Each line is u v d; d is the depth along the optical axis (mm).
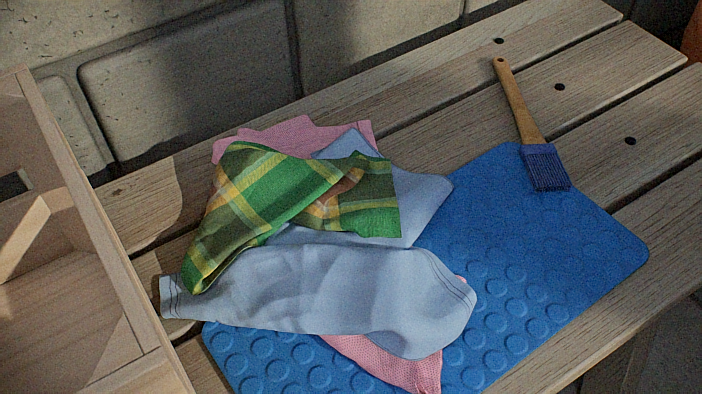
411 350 468
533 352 494
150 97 621
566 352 494
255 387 475
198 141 697
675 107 672
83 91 589
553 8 792
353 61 753
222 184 581
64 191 479
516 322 507
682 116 663
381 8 721
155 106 632
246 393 472
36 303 519
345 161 573
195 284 521
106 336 499
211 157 634
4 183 597
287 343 498
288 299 491
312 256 506
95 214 336
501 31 762
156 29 588
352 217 546
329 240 540
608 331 505
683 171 614
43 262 540
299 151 627
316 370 483
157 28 588
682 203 588
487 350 492
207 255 531
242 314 497
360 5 699
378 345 484
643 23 1108
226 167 586
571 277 533
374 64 778
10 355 489
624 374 794
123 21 555
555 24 770
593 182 606
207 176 618
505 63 709
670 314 1011
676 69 727
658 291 528
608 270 537
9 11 495
